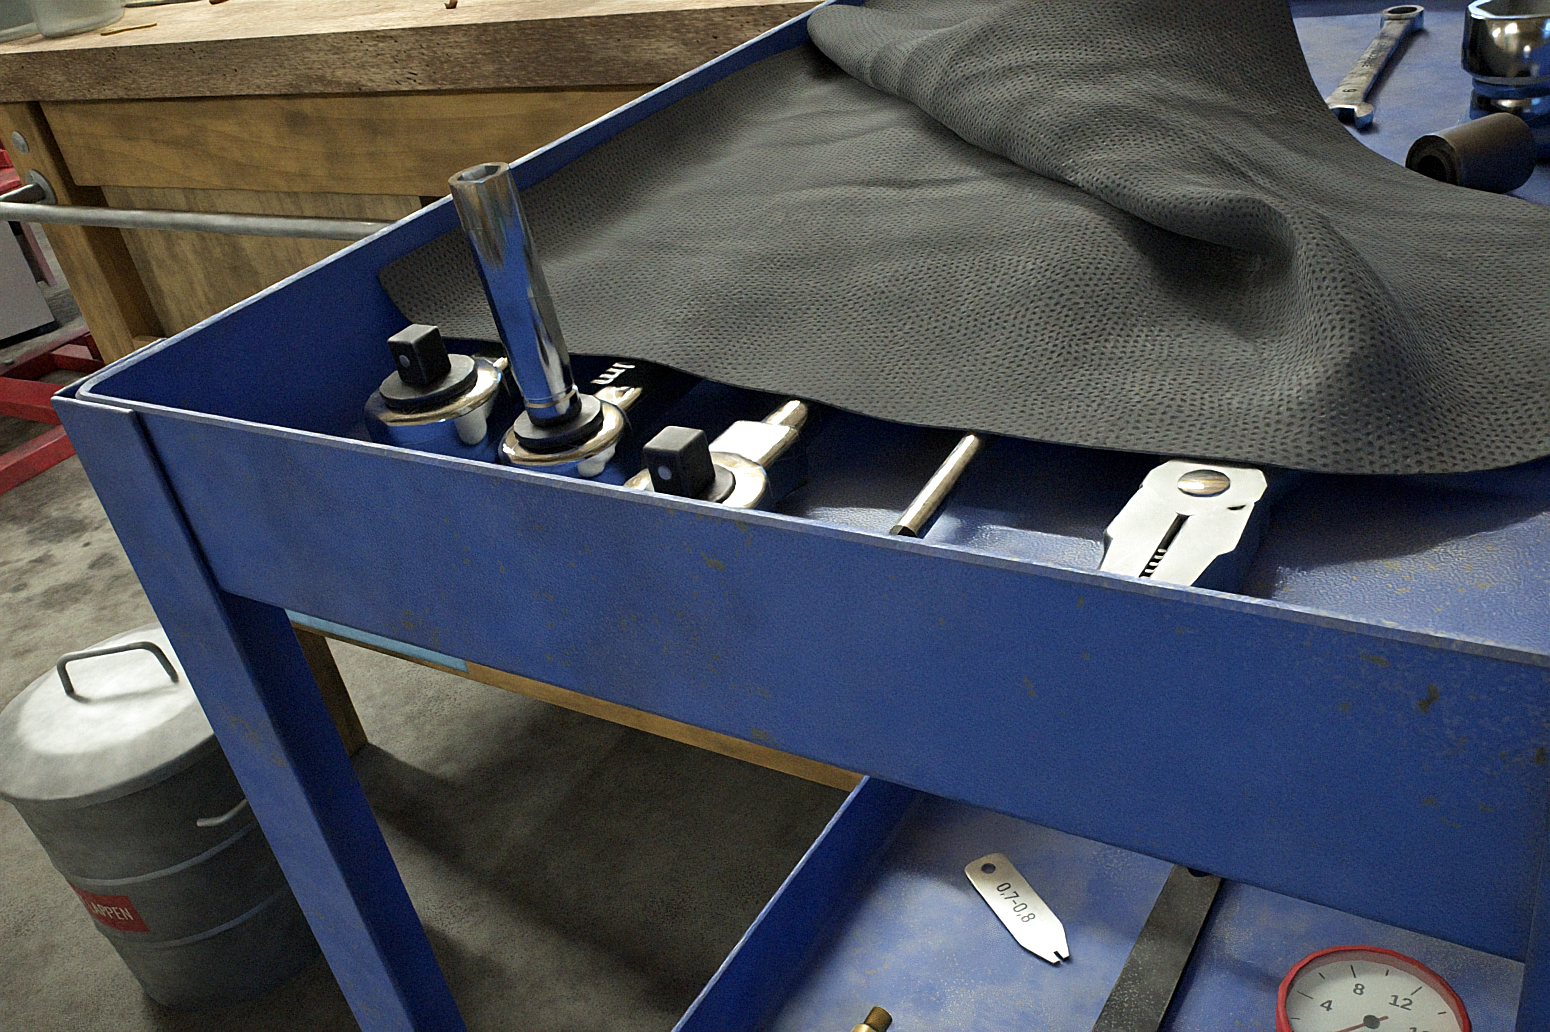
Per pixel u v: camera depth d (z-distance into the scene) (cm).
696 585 21.7
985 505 28.1
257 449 26.8
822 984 61.1
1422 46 49.7
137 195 126.3
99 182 124.3
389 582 26.7
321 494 26.4
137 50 104.3
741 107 47.5
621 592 22.9
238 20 105.6
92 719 122.9
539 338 29.1
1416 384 25.9
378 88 92.4
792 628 21.0
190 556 30.3
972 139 38.8
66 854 123.1
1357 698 16.2
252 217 102.8
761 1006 60.0
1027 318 30.8
